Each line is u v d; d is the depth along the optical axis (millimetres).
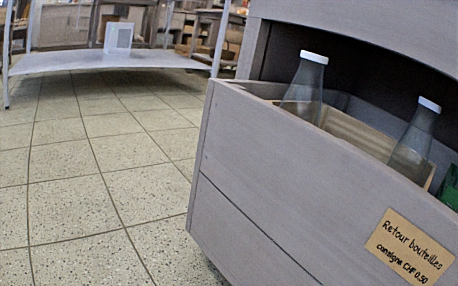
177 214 768
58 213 633
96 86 1836
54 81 1832
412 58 256
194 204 556
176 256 618
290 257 347
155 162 1014
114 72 2362
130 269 544
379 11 277
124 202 762
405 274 197
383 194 226
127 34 1989
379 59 737
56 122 1155
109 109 1439
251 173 395
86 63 1538
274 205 363
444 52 210
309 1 373
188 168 1023
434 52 223
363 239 248
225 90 420
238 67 550
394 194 215
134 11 3990
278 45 533
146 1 2576
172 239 670
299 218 327
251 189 399
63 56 1758
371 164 237
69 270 479
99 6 2267
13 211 565
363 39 313
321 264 299
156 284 524
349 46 708
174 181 924
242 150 406
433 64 229
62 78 1945
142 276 535
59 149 939
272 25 498
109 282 491
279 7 429
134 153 1044
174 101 1776
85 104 1450
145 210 752
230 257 471
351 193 260
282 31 520
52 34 3276
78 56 1793
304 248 322
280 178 348
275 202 360
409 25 244
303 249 324
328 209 288
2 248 435
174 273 566
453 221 155
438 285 158
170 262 595
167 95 1883
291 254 343
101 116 1325
